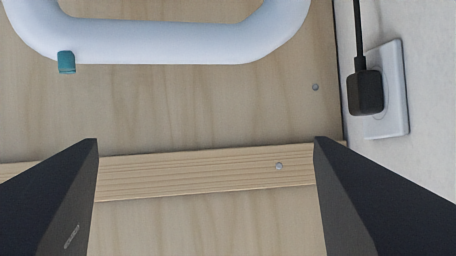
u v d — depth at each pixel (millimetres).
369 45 670
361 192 116
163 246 698
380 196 114
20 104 680
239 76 727
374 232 100
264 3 492
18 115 679
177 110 711
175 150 708
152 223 698
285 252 723
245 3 734
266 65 733
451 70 526
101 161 681
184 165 697
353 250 110
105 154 693
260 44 479
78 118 690
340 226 121
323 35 748
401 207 109
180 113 711
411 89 591
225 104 721
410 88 593
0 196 114
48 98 686
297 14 485
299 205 730
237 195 717
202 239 707
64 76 691
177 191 694
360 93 618
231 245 712
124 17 707
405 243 97
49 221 104
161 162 693
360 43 635
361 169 127
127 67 704
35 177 123
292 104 736
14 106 679
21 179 122
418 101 580
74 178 122
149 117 705
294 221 727
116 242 689
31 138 680
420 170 584
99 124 694
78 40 452
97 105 695
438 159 553
